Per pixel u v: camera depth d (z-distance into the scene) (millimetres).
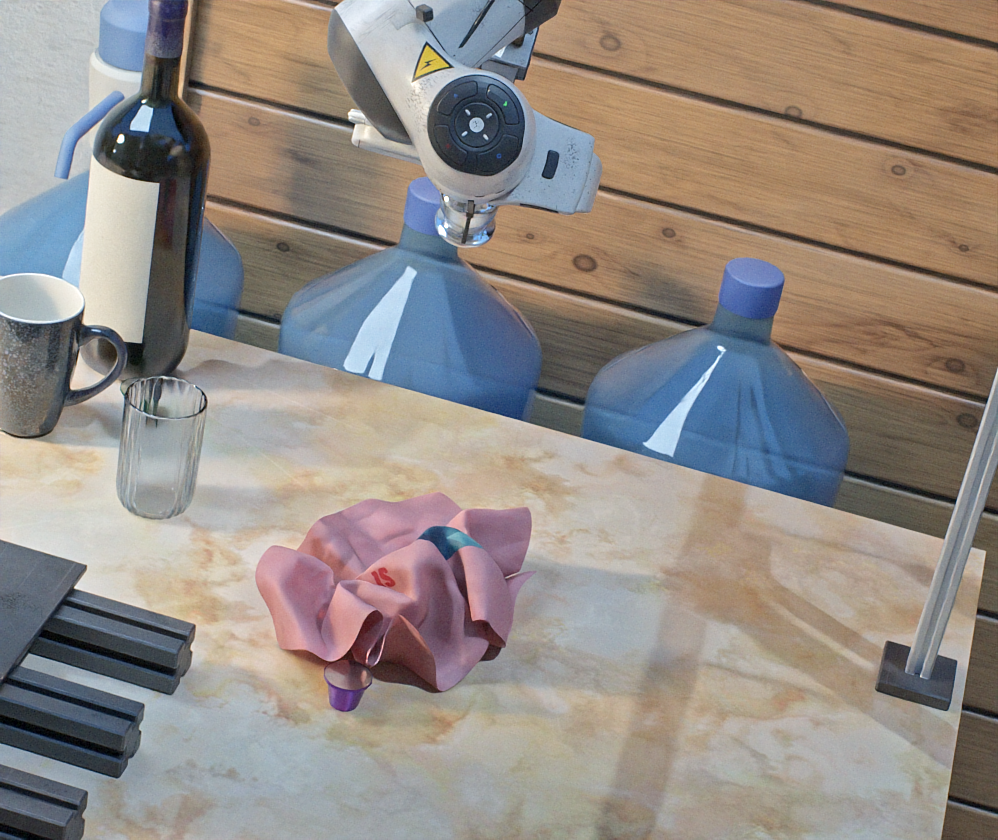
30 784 1674
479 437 2226
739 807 1847
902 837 1850
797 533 2181
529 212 2656
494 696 1910
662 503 2185
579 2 2532
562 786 1832
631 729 1904
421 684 1907
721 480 2234
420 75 1769
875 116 2520
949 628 2096
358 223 2707
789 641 2040
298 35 2617
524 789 1822
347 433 2194
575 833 1790
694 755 1890
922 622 1983
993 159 2515
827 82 2515
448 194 1905
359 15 1795
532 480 2180
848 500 2735
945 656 2060
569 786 1834
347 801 1777
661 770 1868
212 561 1996
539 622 2002
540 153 1904
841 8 2483
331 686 1847
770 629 2049
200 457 2121
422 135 1764
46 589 1850
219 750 1800
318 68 2630
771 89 2531
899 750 1940
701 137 2572
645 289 2669
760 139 2559
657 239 2638
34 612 1824
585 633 2000
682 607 2055
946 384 2644
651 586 2073
